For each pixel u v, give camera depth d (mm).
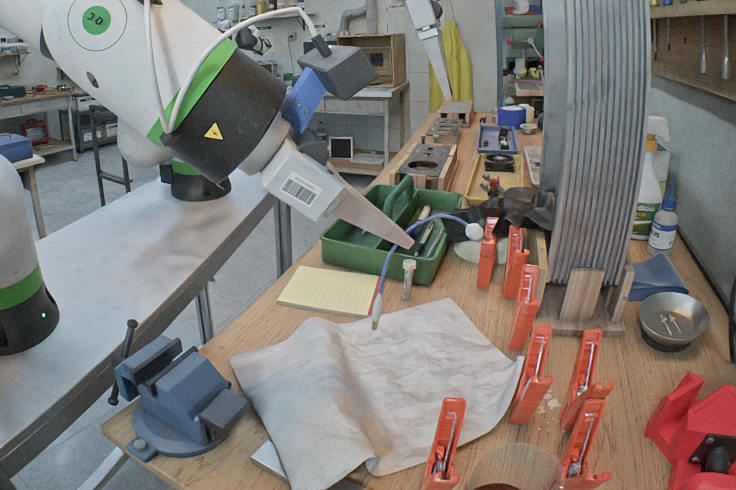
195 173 919
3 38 3919
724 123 361
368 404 312
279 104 290
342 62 263
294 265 618
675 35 515
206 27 300
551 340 339
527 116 1373
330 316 475
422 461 228
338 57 274
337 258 600
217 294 1755
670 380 195
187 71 271
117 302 513
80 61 269
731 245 282
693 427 106
